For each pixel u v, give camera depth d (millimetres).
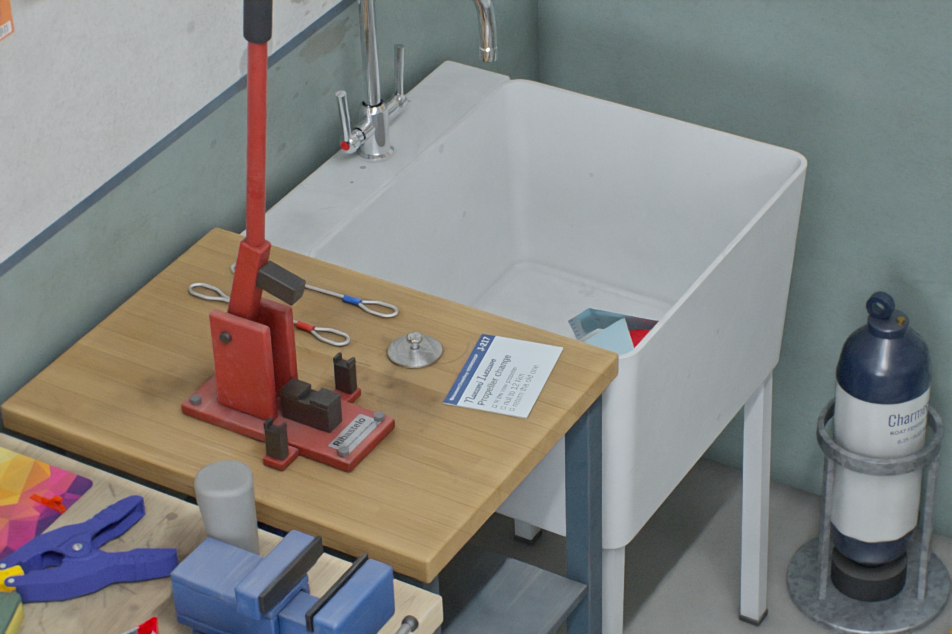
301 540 2709
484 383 3135
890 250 4018
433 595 2825
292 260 3370
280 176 3583
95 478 3009
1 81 2983
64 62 3078
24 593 2821
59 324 3219
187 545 2905
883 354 3855
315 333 3223
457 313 3261
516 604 3334
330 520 2935
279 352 3057
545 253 3946
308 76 3573
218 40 3353
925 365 3879
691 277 3823
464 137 3737
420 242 3696
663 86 4080
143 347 3220
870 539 4027
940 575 4169
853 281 4087
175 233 3391
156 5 3210
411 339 3173
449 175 3725
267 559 2685
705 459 4450
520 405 3097
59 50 3063
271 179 3564
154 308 3289
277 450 3000
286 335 3035
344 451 3000
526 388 3125
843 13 3836
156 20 3219
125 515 2940
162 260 3382
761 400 3825
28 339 3171
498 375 3148
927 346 3904
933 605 4110
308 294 3305
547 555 4254
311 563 2706
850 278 4087
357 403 3113
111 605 2826
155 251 3362
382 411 3099
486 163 3812
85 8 3084
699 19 3976
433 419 3083
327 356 3194
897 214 3976
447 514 2938
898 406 3879
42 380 3169
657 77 4077
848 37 3853
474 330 3230
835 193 4016
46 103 3070
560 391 3122
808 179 4029
